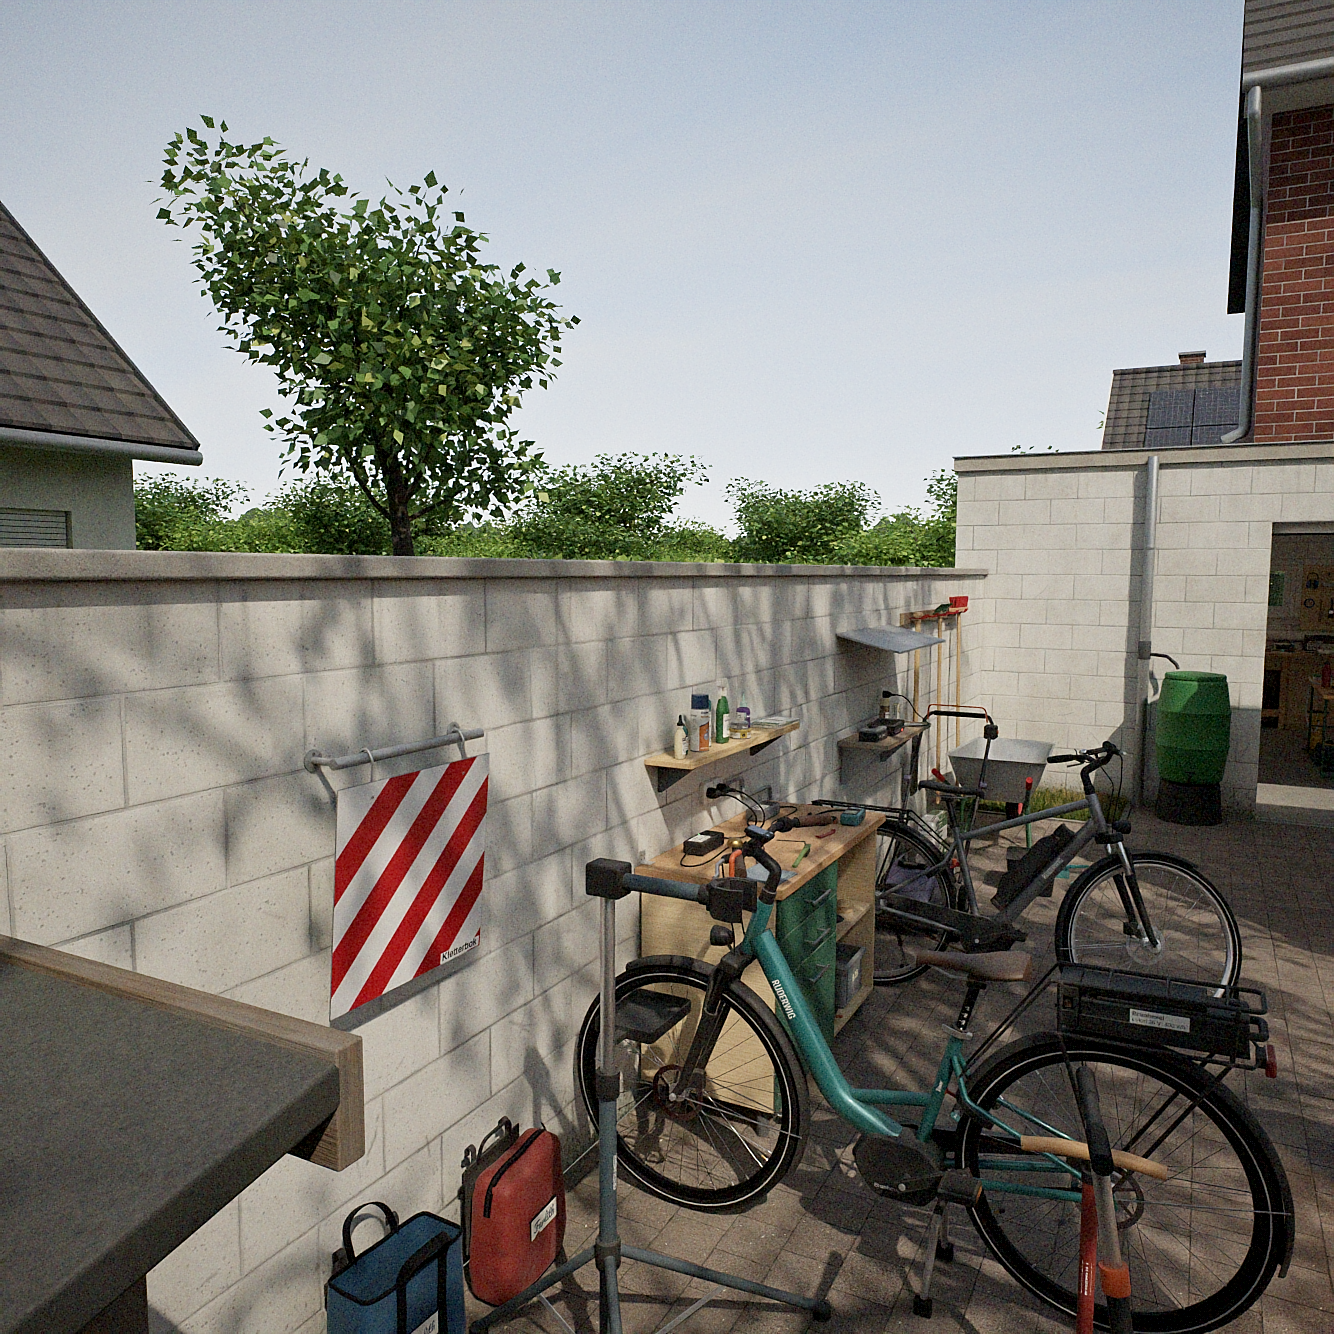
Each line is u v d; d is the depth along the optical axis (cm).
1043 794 811.1
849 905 405.9
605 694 319.0
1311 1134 334.3
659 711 351.3
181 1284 192.4
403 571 231.4
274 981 208.6
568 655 299.4
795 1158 275.0
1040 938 511.7
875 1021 416.2
